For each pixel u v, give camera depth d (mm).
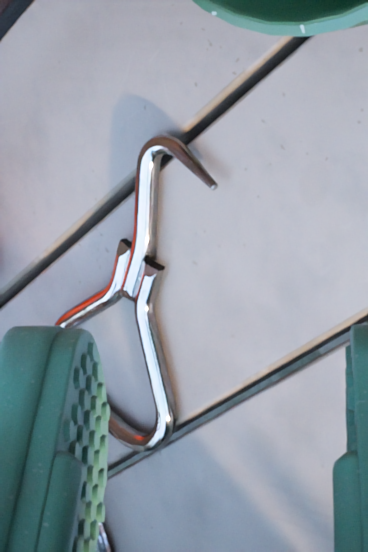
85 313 467
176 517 465
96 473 157
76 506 131
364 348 141
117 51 438
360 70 362
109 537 499
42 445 135
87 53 450
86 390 148
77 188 469
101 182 458
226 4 257
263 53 388
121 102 441
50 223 486
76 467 134
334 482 129
